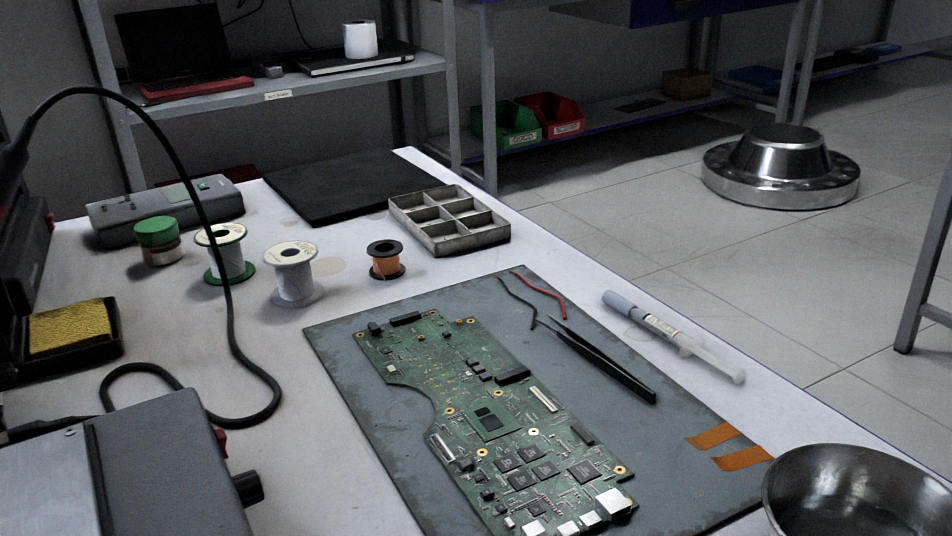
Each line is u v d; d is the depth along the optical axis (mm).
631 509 391
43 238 682
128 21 2058
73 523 316
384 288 618
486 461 426
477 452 432
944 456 1470
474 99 2931
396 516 398
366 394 488
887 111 3452
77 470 344
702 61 3475
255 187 832
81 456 353
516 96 3026
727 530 382
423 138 2836
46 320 556
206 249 696
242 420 466
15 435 421
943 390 1649
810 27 2956
